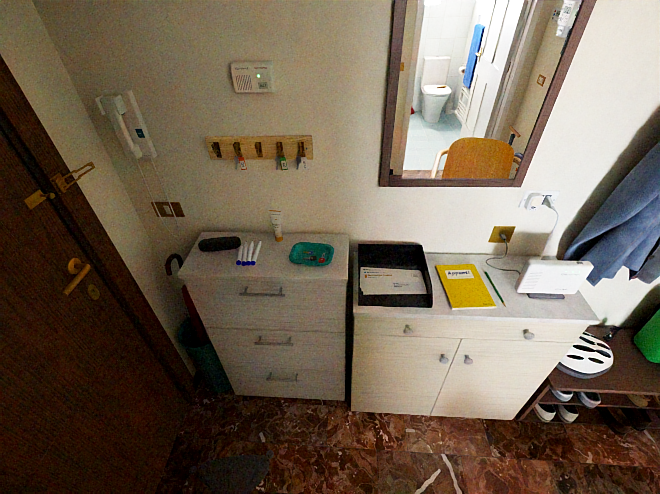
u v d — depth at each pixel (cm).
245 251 121.8
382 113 100.6
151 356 143.3
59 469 97.7
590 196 114.1
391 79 92.1
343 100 98.9
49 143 92.4
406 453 158.2
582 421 161.1
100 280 113.1
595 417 162.3
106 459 116.9
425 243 132.7
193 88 99.6
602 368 134.0
